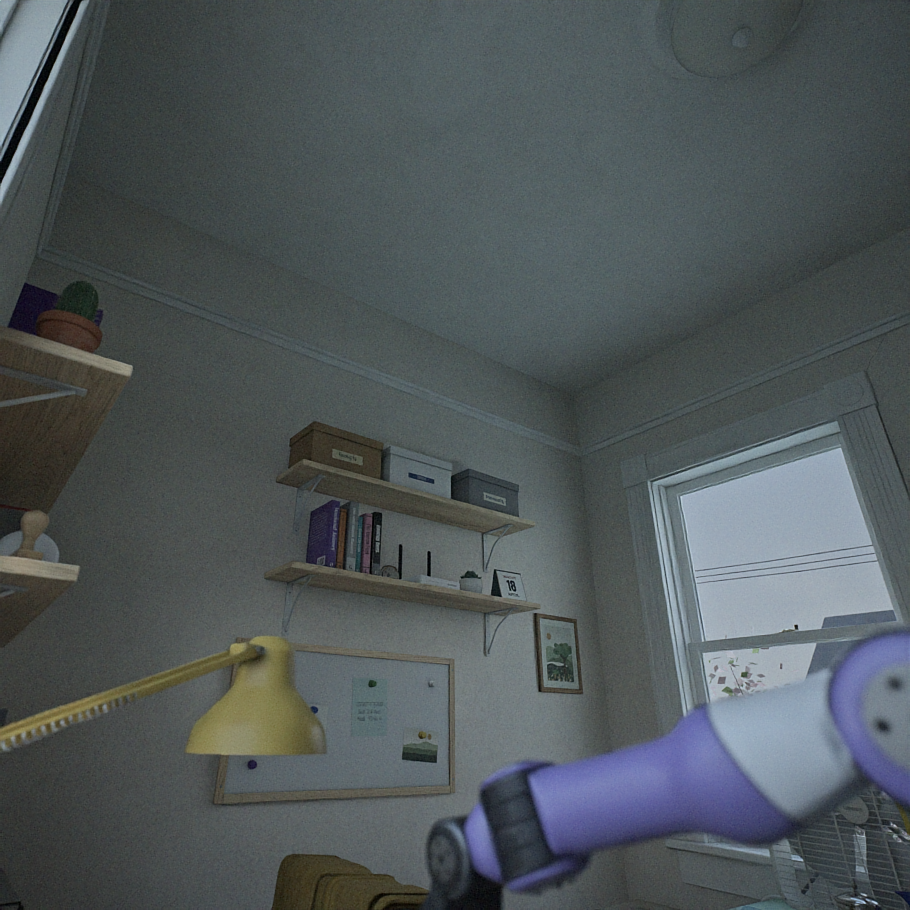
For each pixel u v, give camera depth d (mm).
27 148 765
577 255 2304
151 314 1993
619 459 2891
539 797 314
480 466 2642
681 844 2138
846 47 1600
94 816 1449
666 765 277
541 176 1980
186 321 2059
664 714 2350
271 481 2035
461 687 2184
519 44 1601
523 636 2442
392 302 2576
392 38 1593
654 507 2663
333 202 2093
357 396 2380
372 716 1936
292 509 2044
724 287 2451
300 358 2284
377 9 1530
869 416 2064
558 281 2439
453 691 2139
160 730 1590
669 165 1932
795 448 2350
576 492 2970
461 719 2136
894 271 2144
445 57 1635
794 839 1791
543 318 2657
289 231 2218
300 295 2392
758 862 1941
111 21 1569
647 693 2447
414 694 2052
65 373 892
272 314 2280
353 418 2330
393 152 1908
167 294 2032
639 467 2751
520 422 2907
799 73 1661
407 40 1597
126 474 1769
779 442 2323
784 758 242
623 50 1611
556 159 1920
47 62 819
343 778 1813
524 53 1622
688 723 278
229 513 1910
